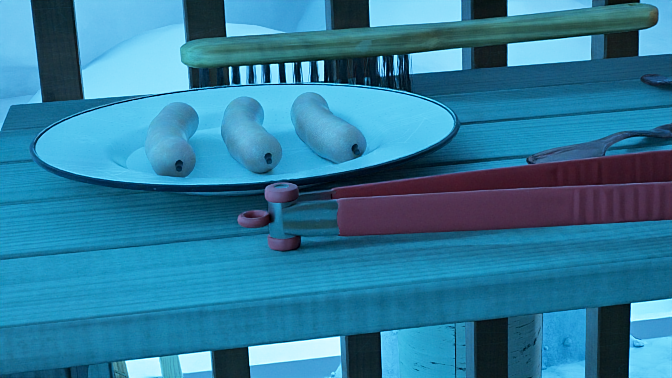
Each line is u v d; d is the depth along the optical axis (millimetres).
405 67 878
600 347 1149
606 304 525
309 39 848
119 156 699
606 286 522
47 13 968
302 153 699
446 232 568
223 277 522
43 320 483
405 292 506
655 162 602
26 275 535
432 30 862
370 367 1110
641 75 905
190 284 515
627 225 566
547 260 525
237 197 639
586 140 724
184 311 490
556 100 834
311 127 681
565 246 541
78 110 871
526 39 876
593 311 1152
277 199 543
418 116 723
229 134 676
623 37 1065
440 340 1587
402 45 856
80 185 675
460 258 532
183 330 492
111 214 619
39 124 831
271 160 646
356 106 768
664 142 713
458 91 878
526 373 1618
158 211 620
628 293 525
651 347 2313
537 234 559
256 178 612
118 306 494
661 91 848
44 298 506
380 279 511
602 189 547
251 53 841
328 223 548
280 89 812
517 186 585
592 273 519
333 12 1011
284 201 543
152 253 556
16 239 585
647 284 526
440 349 1591
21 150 761
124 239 578
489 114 802
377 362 1110
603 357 1153
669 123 756
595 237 551
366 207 545
